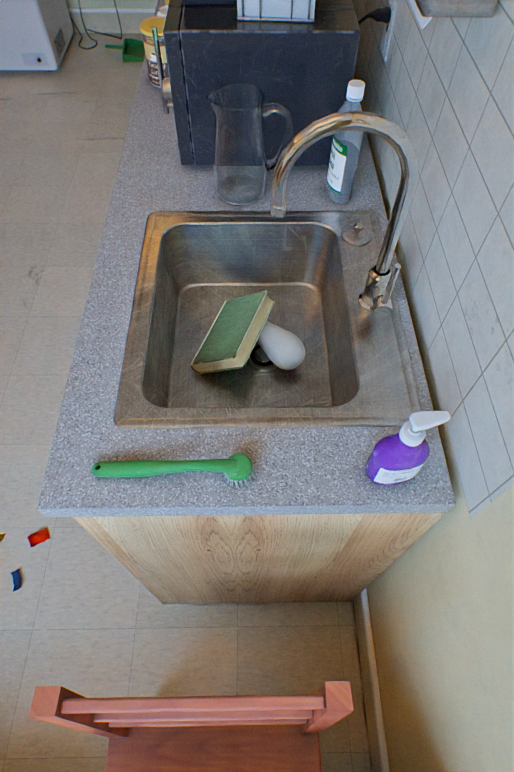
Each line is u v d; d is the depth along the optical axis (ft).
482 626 2.224
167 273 3.465
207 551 3.059
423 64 2.925
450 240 2.549
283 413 2.601
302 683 4.482
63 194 8.315
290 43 3.036
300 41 3.028
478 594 2.262
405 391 2.684
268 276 3.834
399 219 2.468
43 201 8.208
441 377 2.683
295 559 3.279
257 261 3.712
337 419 2.578
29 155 8.919
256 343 3.560
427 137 2.868
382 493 2.372
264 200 3.585
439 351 2.709
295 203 3.569
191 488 2.377
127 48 11.207
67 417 2.584
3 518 5.285
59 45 10.469
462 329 2.412
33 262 7.418
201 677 4.500
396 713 3.574
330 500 2.351
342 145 3.205
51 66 10.298
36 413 5.994
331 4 3.197
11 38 9.849
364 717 4.346
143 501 2.339
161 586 4.031
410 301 3.195
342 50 3.074
